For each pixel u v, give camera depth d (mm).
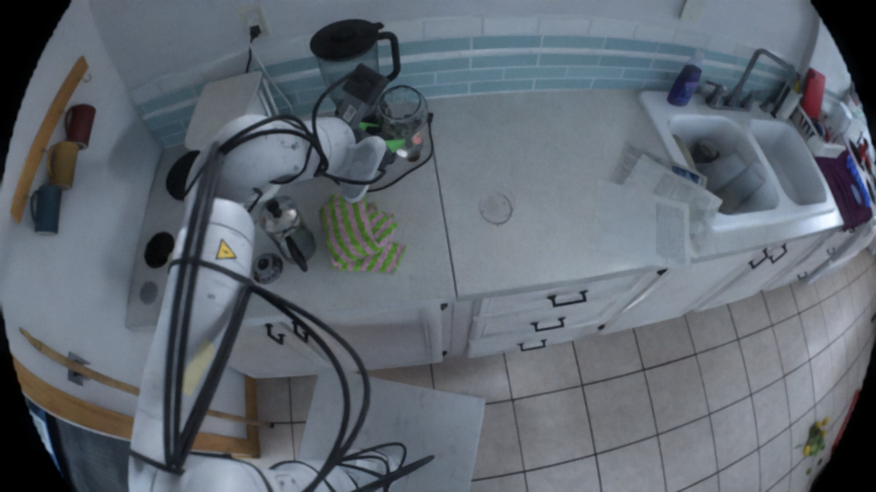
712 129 1208
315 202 1012
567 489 1440
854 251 1487
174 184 1039
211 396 227
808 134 1117
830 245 1304
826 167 1104
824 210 983
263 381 1668
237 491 193
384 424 883
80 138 623
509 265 924
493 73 1124
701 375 1634
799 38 897
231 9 795
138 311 868
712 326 1745
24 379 345
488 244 950
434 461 842
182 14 755
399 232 967
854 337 1578
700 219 963
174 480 183
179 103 999
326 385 925
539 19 963
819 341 1630
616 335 1752
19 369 331
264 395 1638
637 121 1147
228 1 772
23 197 440
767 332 1702
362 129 567
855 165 1146
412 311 1037
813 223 975
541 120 1138
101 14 615
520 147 1088
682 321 1767
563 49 1058
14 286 398
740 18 905
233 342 260
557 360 1709
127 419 743
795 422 1426
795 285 1821
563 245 947
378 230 930
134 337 889
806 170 1136
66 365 538
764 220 959
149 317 862
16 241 421
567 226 971
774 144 1283
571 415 1592
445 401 908
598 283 1059
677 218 978
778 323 1721
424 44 1006
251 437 1475
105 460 1376
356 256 894
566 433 1556
